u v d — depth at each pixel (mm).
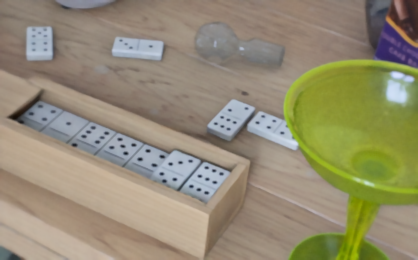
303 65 774
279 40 806
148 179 560
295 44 802
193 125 686
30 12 807
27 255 618
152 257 565
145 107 700
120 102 702
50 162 588
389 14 689
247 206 613
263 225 599
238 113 691
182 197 549
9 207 595
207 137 675
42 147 583
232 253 574
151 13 825
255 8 852
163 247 573
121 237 577
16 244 617
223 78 745
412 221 616
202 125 687
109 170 564
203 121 691
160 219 564
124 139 618
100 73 734
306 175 648
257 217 605
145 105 702
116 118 619
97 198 585
